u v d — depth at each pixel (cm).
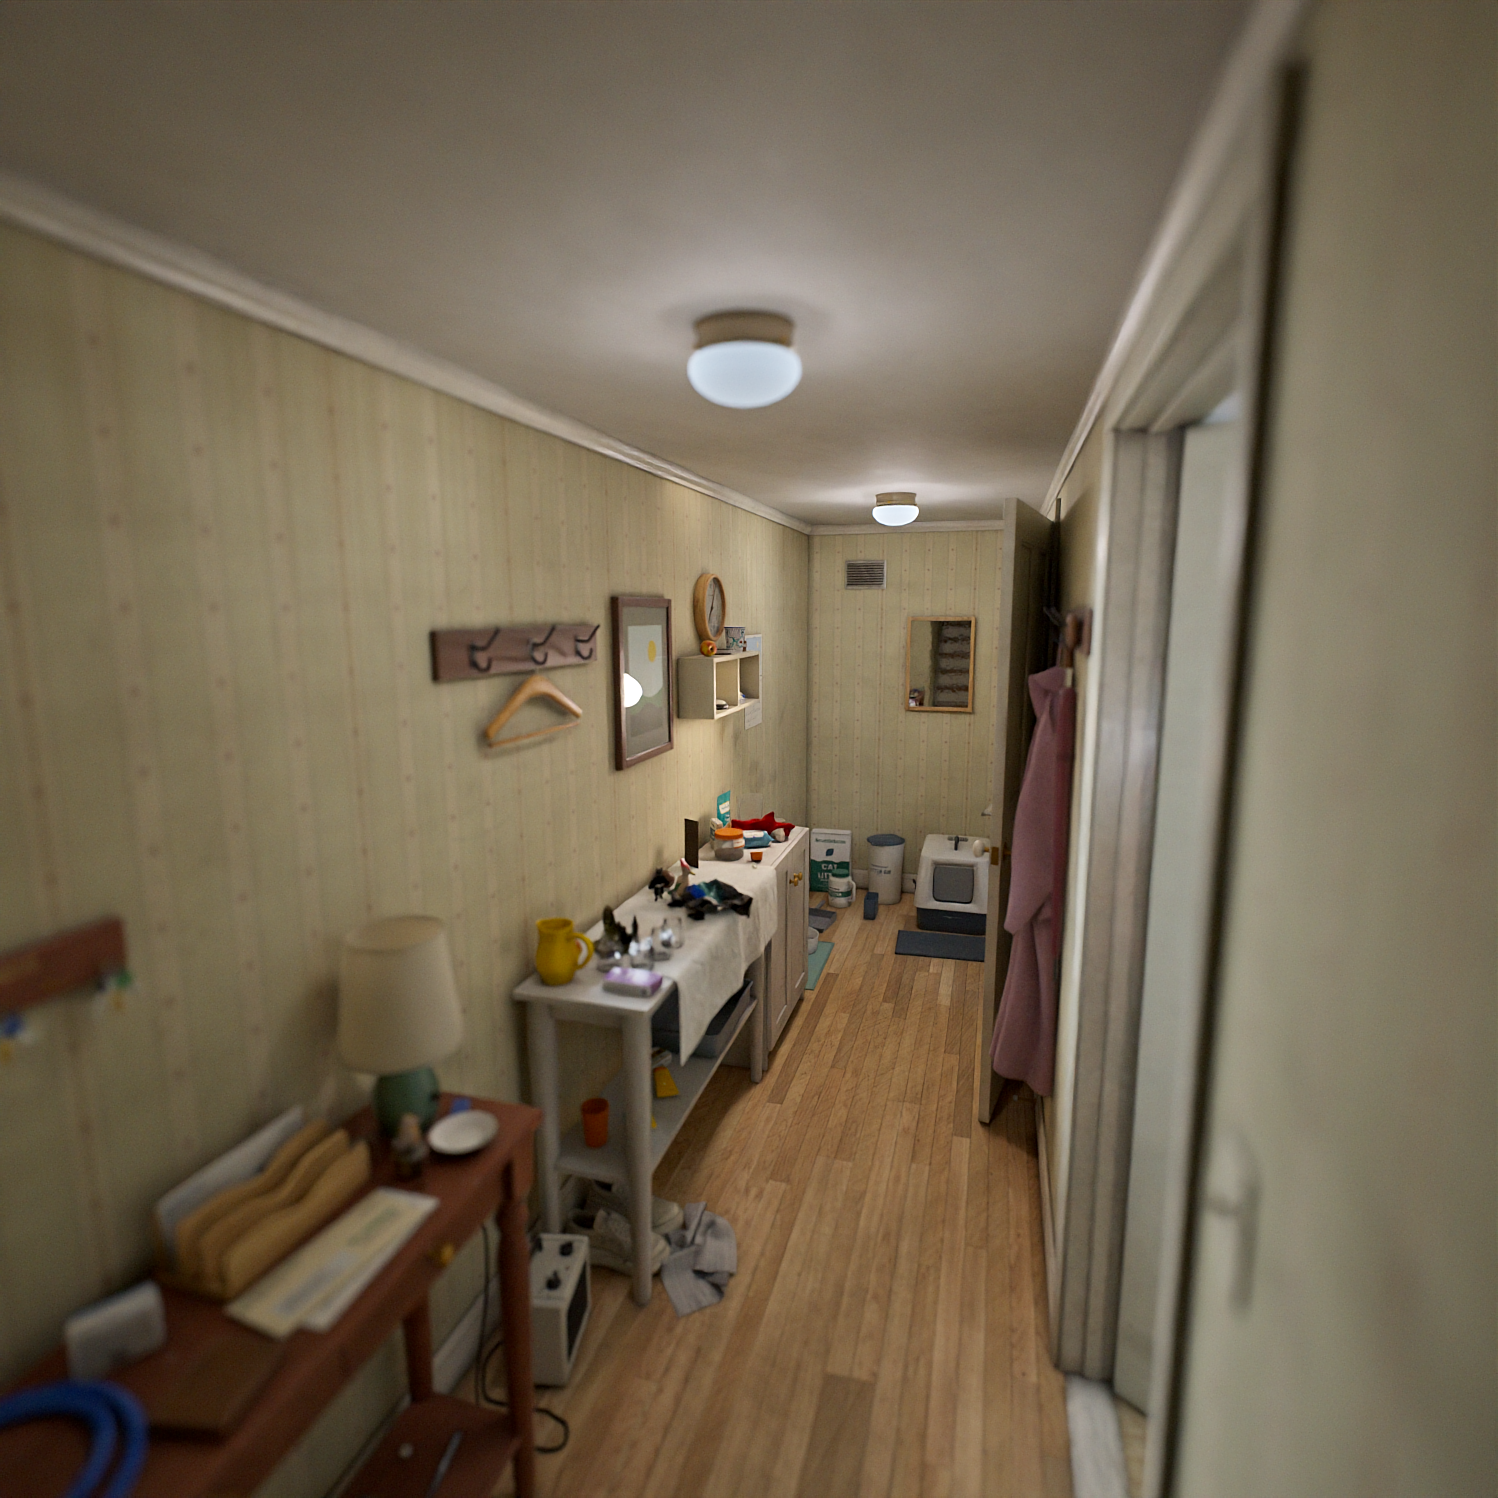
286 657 134.1
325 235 109.9
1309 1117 52.7
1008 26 70.9
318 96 80.3
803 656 491.5
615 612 245.1
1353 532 49.9
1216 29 71.3
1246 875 67.7
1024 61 75.4
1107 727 165.1
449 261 118.2
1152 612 158.7
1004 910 279.4
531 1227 215.8
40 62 75.2
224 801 124.4
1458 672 37.9
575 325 144.9
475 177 95.3
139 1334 101.5
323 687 141.8
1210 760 73.7
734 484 328.2
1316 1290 50.5
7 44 72.8
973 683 477.3
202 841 121.2
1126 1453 169.6
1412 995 40.7
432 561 167.6
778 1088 299.4
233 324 122.5
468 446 177.2
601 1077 252.5
